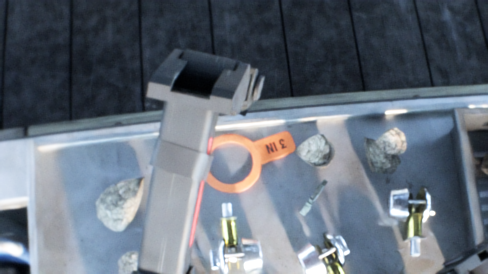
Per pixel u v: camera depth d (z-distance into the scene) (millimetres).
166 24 1873
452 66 1962
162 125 563
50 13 1836
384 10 1975
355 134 1009
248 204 963
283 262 951
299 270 952
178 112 559
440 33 1983
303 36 1919
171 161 568
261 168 978
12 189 1272
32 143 902
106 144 955
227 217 897
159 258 598
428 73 1945
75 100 1788
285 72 1886
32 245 870
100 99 1798
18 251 1304
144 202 944
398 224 986
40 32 1819
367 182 994
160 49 1853
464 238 994
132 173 951
